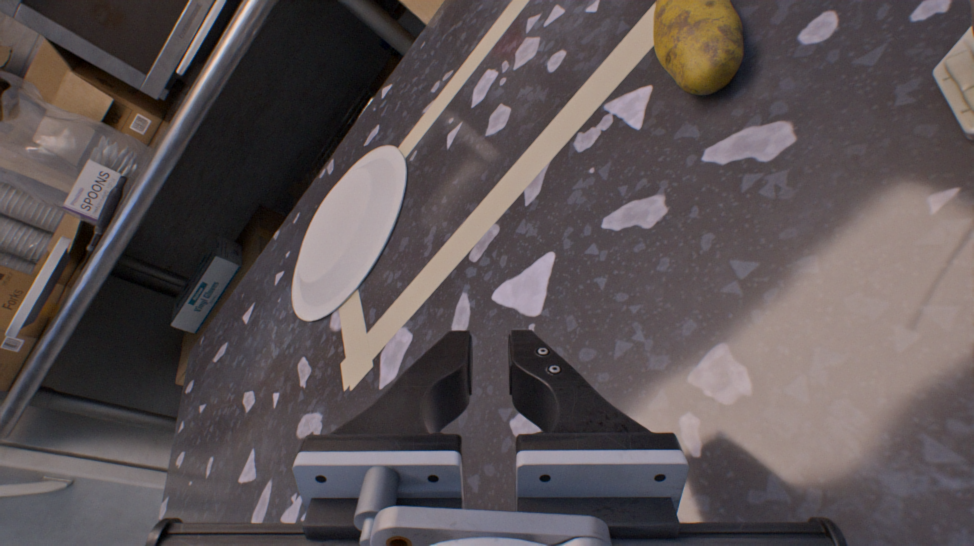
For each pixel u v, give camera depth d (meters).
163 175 0.924
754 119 0.269
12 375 1.196
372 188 0.558
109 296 1.696
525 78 0.456
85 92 1.113
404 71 0.695
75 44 1.018
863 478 0.178
